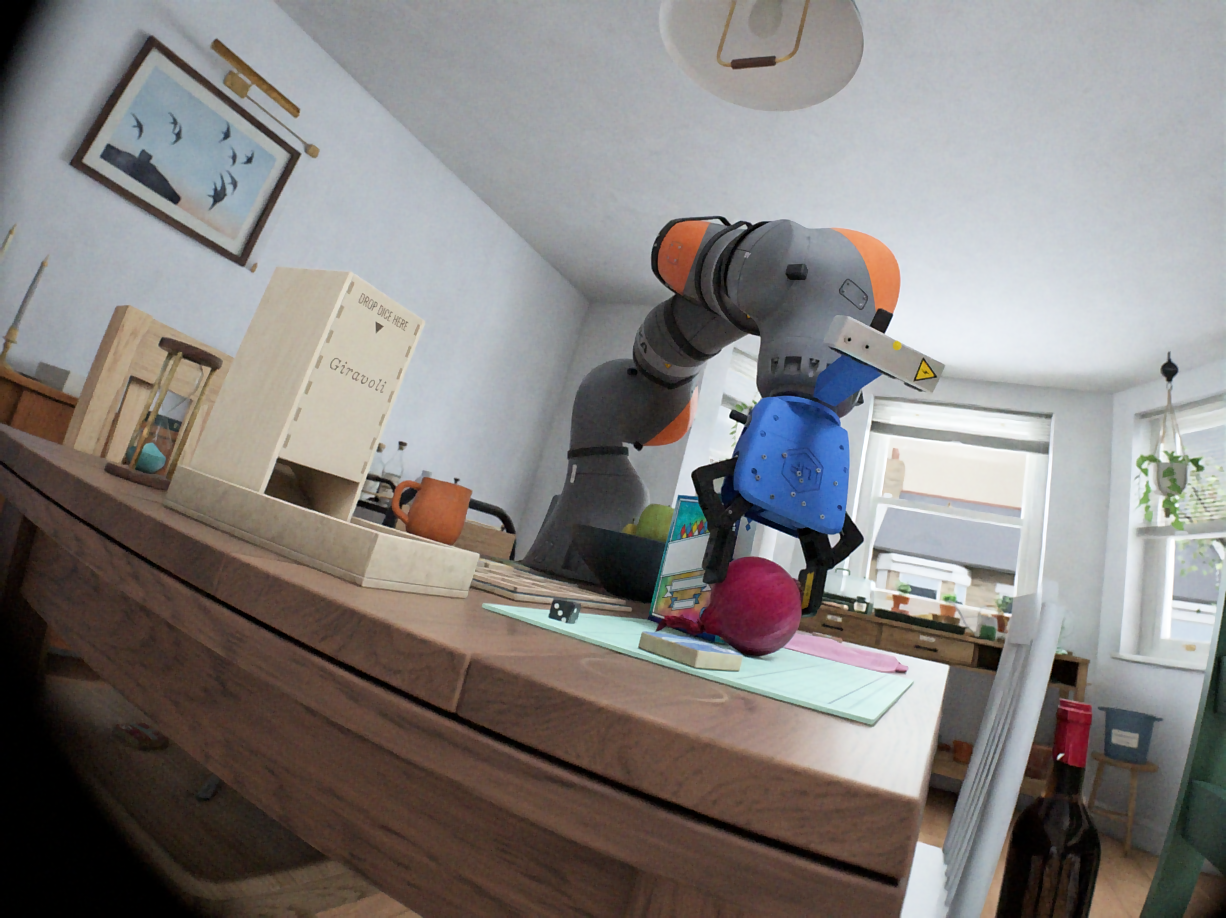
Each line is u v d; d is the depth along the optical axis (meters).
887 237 2.849
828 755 0.220
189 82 2.009
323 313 0.442
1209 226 2.233
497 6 2.085
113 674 0.404
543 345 3.976
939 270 3.001
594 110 2.496
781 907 0.182
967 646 3.085
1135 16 1.571
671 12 1.204
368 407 0.478
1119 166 2.094
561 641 0.348
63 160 1.686
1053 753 0.518
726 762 0.204
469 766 0.231
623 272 3.830
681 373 1.160
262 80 2.141
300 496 0.478
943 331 3.581
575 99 2.458
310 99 2.449
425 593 0.390
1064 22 1.655
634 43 2.120
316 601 0.284
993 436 3.996
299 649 0.278
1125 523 3.420
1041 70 1.825
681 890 0.230
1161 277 2.605
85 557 0.362
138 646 0.404
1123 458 3.575
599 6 2.001
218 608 0.305
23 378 1.334
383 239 2.854
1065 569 3.535
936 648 3.129
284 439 0.414
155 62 1.893
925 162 2.336
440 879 0.278
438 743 0.239
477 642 0.276
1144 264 2.556
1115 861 2.390
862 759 0.224
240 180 2.227
